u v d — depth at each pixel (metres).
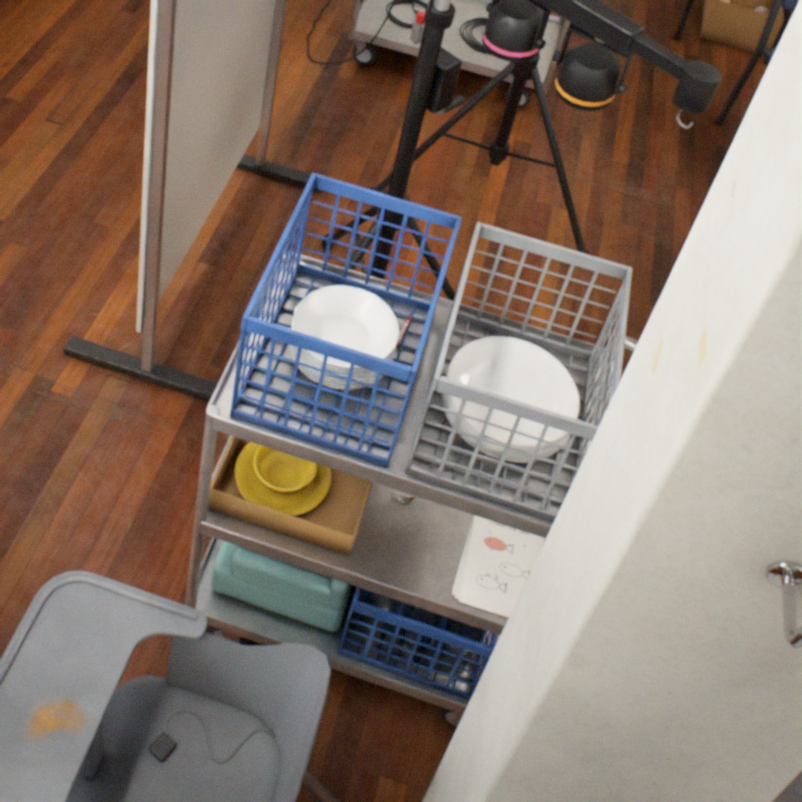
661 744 1.052
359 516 2.211
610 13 2.219
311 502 2.276
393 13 4.448
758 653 0.931
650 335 1.036
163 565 2.665
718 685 0.973
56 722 1.674
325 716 2.450
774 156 0.781
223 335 3.238
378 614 2.271
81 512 2.740
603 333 2.178
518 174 4.017
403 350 2.203
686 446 0.812
